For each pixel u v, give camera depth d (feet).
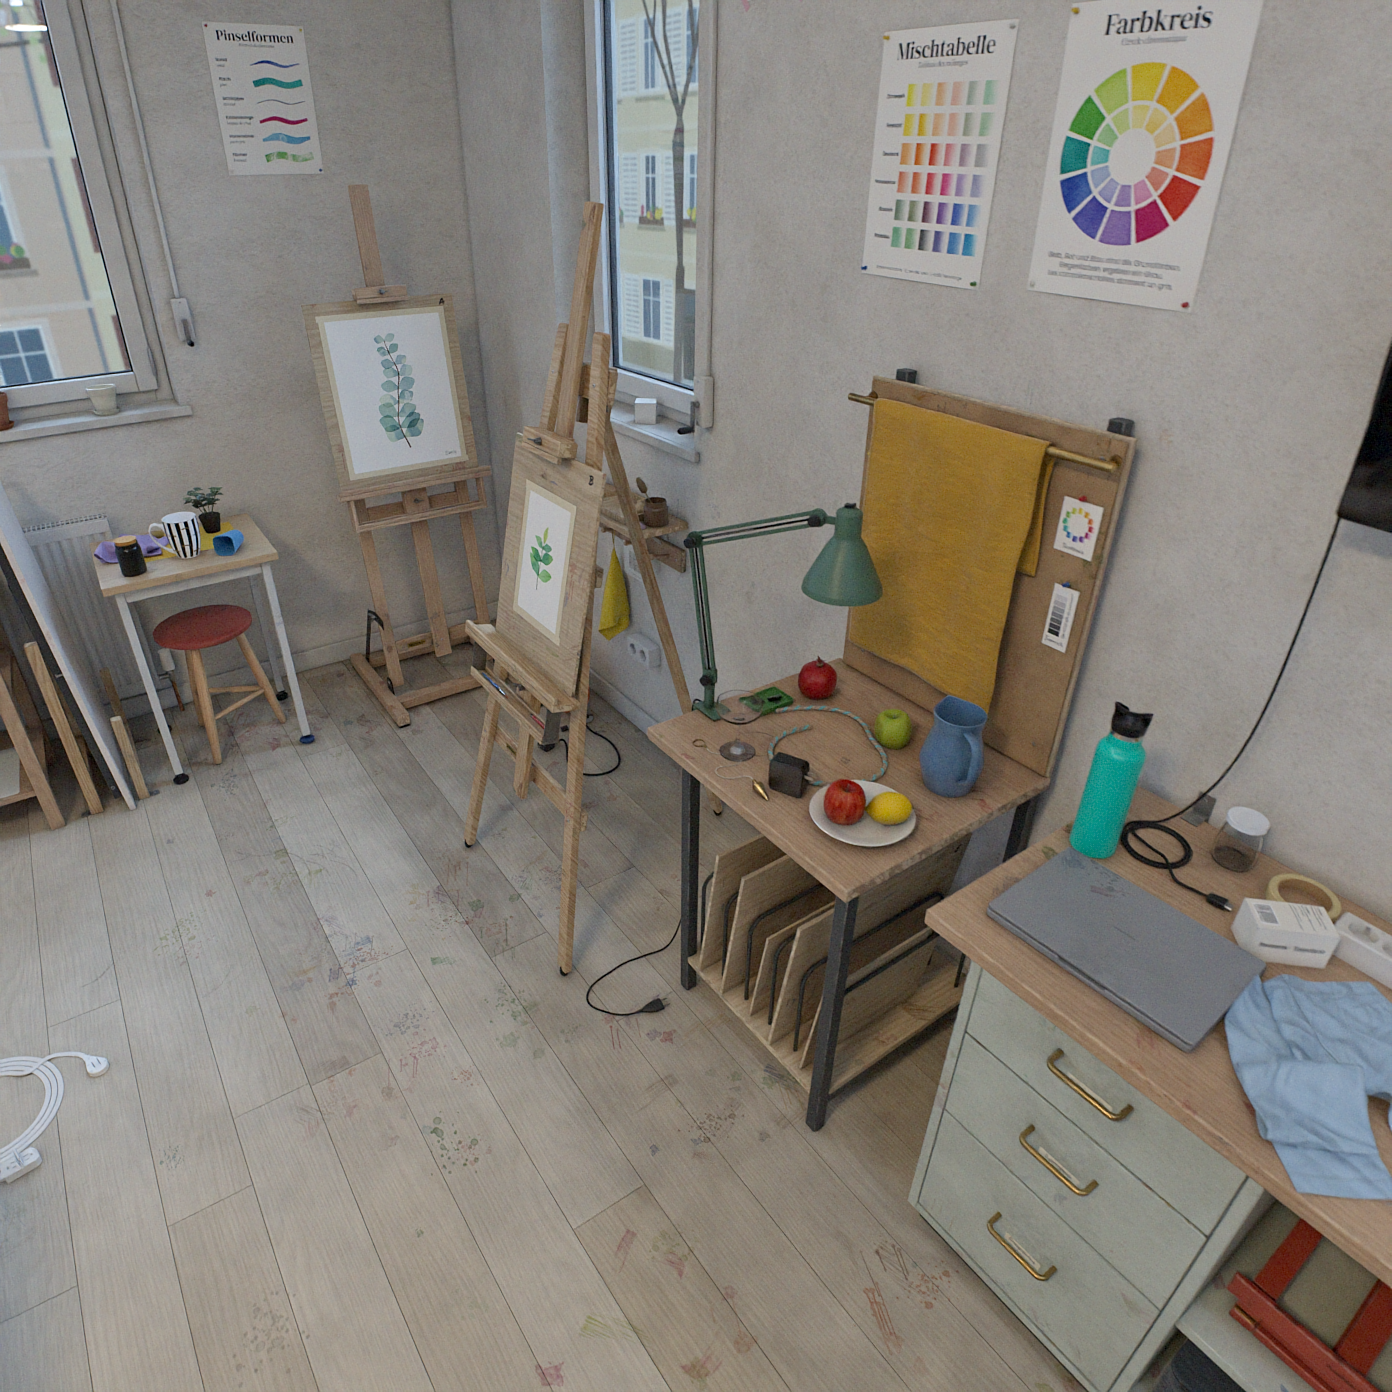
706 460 7.961
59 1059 6.439
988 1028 4.340
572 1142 6.008
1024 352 5.089
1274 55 3.639
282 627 9.431
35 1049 6.505
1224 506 4.418
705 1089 6.384
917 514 5.621
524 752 7.259
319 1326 4.949
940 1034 6.815
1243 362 4.141
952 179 5.118
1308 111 3.606
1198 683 4.805
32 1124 5.956
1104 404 4.786
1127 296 4.494
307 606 11.351
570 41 8.282
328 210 9.570
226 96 8.572
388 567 11.776
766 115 6.156
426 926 7.737
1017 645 5.493
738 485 7.685
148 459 9.579
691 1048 6.690
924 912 6.610
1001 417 5.109
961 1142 4.783
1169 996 3.775
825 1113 6.055
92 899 7.914
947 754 5.273
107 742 8.914
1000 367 5.249
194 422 9.695
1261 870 4.581
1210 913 4.308
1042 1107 4.178
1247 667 4.555
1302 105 3.617
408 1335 4.928
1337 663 4.183
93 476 9.331
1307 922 3.968
